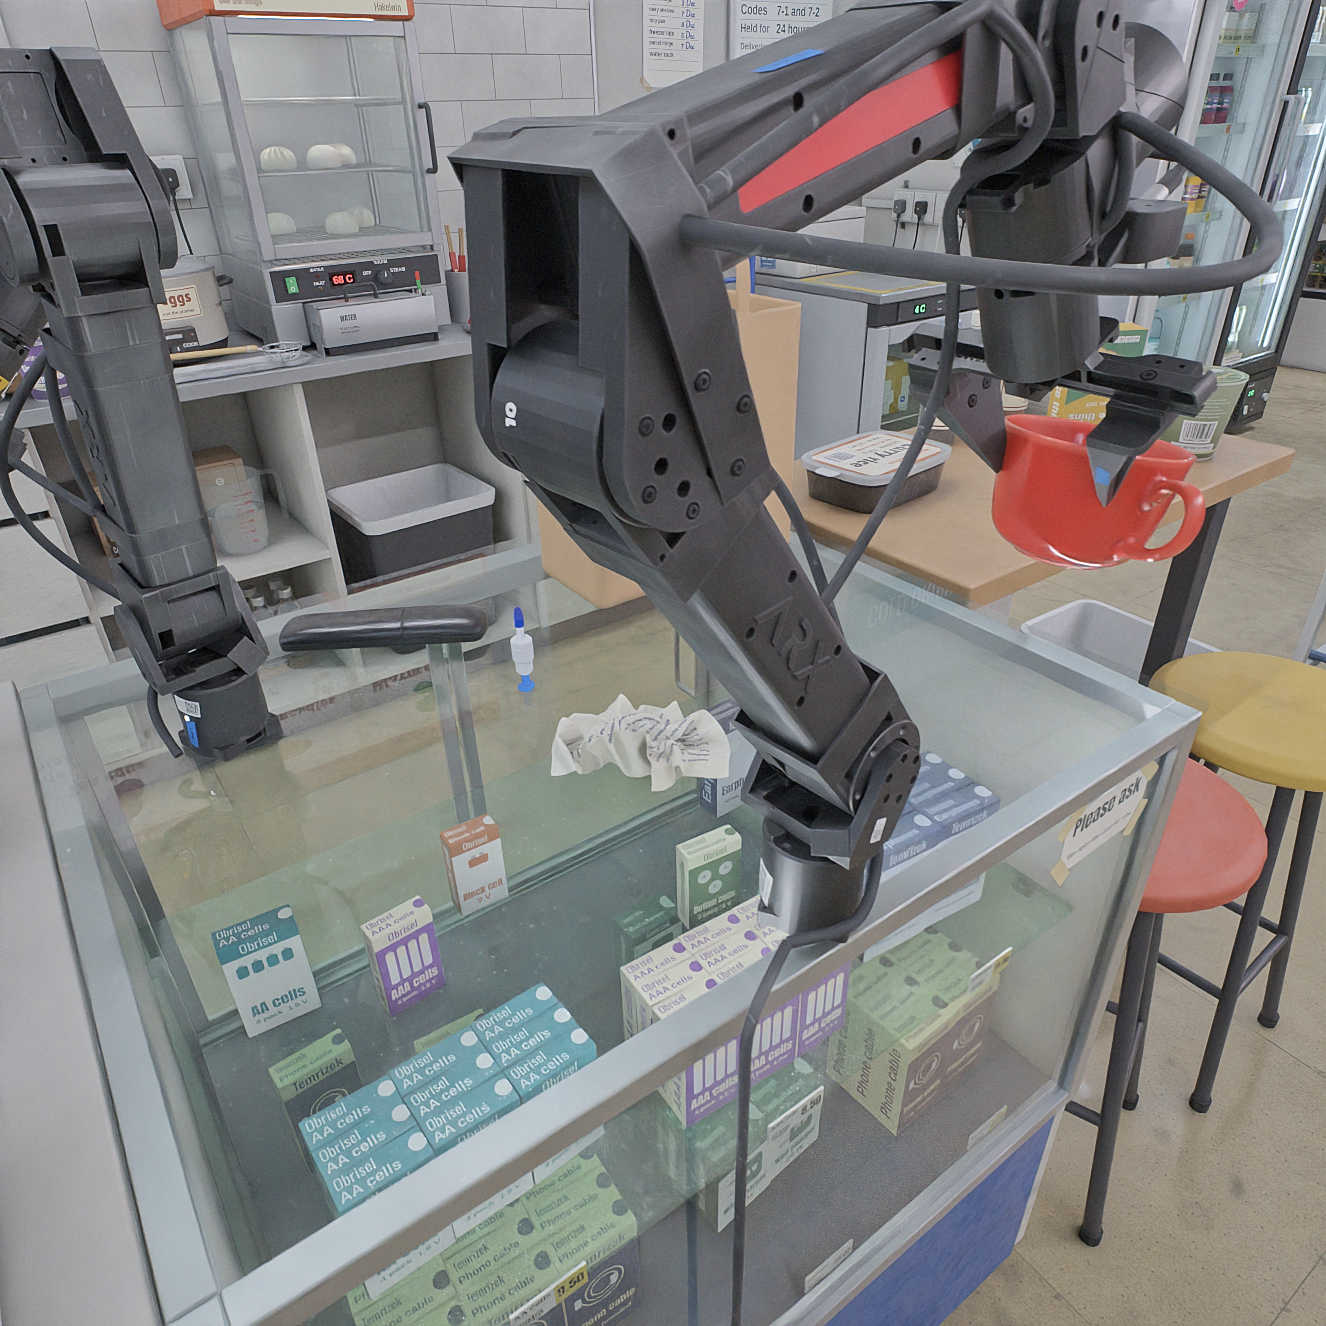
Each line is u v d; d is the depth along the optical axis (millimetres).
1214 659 1330
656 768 641
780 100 289
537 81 2456
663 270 253
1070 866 730
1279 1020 1535
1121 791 728
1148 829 793
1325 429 4225
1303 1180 1308
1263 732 1174
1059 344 466
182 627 663
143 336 558
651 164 244
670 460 292
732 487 314
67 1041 489
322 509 2085
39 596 1811
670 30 2613
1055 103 377
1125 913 840
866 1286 836
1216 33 2929
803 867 509
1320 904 1752
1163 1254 1229
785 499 514
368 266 2037
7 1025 498
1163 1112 1401
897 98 323
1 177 485
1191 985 1600
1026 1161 1013
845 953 552
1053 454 550
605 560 364
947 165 2898
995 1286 1201
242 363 1934
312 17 1788
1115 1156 1344
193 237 2150
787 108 292
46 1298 381
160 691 659
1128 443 466
